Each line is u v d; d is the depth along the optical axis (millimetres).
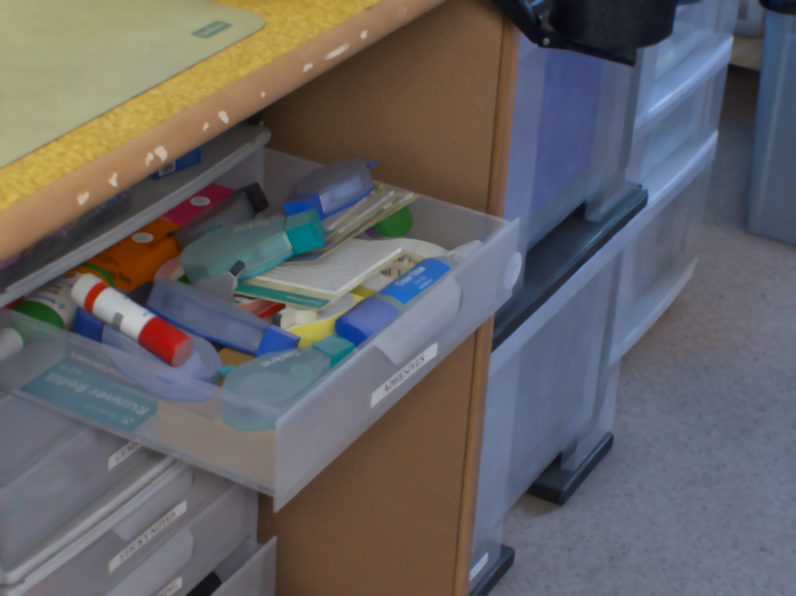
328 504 1674
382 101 1448
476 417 1539
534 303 1658
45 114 926
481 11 1365
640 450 2033
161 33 1034
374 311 1277
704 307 2333
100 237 1312
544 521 1905
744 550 1879
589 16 1258
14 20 1039
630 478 1983
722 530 1908
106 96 951
